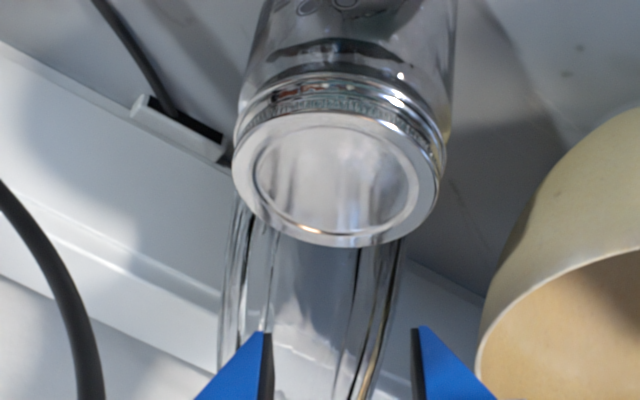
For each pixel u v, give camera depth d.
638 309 0.538
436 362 0.236
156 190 0.512
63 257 0.479
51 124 0.494
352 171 0.365
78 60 0.511
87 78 0.520
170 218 0.508
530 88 0.490
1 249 0.480
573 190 0.422
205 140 0.529
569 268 0.392
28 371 0.503
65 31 0.497
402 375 0.544
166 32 0.491
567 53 0.471
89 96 0.520
